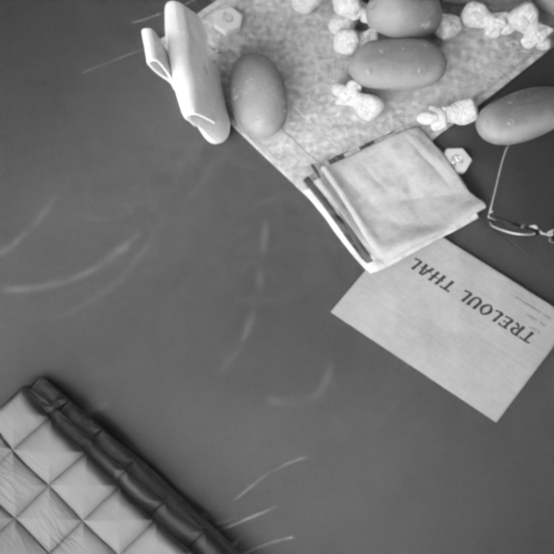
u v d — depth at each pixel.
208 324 0.688
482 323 0.685
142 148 0.733
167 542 0.606
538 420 0.667
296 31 0.762
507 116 0.677
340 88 0.726
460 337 0.681
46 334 0.685
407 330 0.683
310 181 0.704
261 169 0.728
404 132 0.718
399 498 0.649
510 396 0.668
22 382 0.674
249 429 0.664
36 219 0.714
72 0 0.775
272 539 0.640
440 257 0.701
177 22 0.607
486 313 0.687
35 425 0.633
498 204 0.720
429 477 0.654
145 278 0.699
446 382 0.671
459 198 0.702
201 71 0.633
